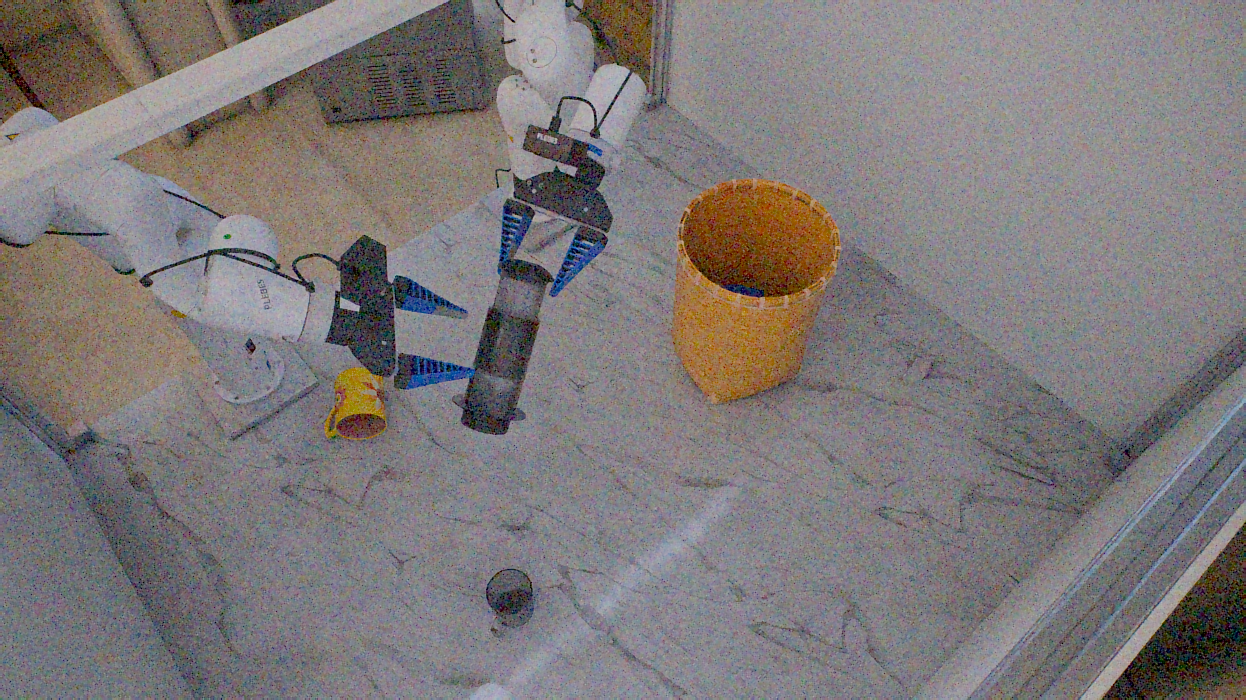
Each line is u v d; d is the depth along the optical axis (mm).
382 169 3161
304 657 1322
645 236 1799
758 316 1337
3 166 552
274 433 1538
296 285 985
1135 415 1465
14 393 1365
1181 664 2185
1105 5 1135
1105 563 423
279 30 630
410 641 1335
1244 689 472
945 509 1458
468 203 3067
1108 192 1277
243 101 3313
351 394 1485
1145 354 1382
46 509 1220
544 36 1125
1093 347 1454
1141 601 413
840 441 1530
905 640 1337
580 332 1662
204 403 1573
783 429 1544
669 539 1428
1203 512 438
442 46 3080
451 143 3238
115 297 2830
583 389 1590
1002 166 1397
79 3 3106
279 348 1619
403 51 3074
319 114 3326
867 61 1494
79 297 2830
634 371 1612
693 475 1493
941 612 1361
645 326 1670
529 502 1464
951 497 1471
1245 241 1163
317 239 2972
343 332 1012
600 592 1378
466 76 3197
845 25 1488
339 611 1361
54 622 963
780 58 1655
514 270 1087
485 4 3719
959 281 1611
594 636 1339
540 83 1129
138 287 2853
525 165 1678
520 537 1430
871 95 1529
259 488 1479
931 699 1004
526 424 1549
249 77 605
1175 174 1186
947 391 1589
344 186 3113
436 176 3142
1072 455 1516
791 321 1368
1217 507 440
